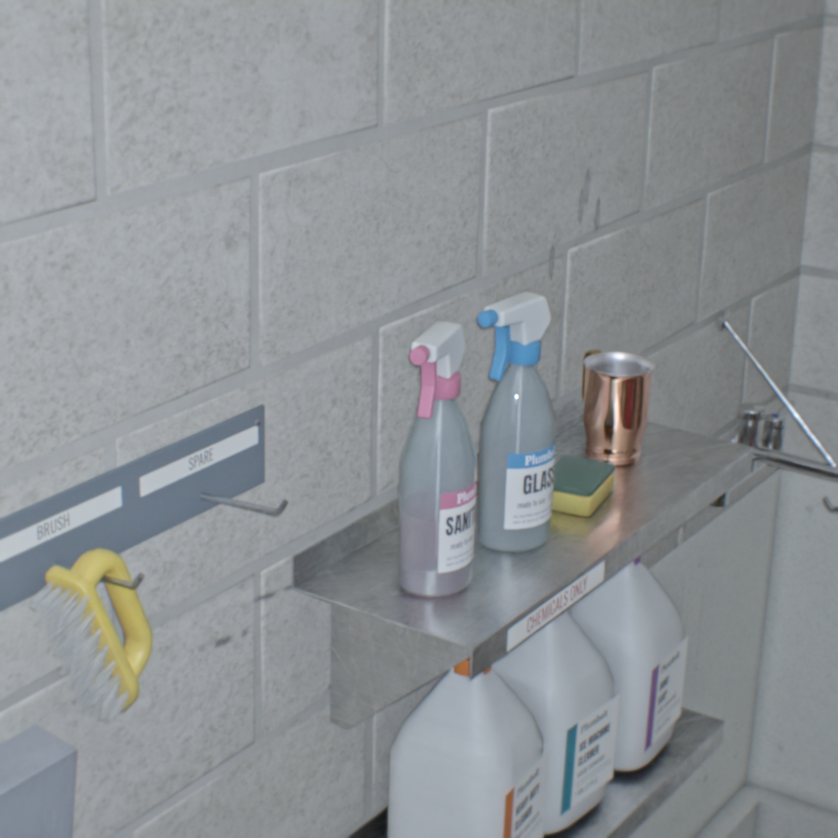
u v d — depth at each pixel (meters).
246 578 1.712
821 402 2.849
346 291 1.747
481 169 1.914
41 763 1.384
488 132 1.908
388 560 1.840
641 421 2.083
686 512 2.033
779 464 2.564
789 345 2.835
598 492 1.972
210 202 1.542
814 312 2.812
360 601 1.748
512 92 1.932
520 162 1.978
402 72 1.742
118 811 1.619
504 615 1.726
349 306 1.757
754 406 2.570
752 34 2.449
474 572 1.817
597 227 2.168
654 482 2.057
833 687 2.977
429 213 1.844
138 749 1.625
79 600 1.408
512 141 1.953
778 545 2.963
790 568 2.961
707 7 2.305
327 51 1.635
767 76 2.524
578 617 2.149
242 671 1.739
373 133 1.728
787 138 2.636
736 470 2.139
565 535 1.910
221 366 1.606
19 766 1.376
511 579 1.803
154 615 1.604
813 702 3.008
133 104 1.431
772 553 2.981
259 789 1.813
